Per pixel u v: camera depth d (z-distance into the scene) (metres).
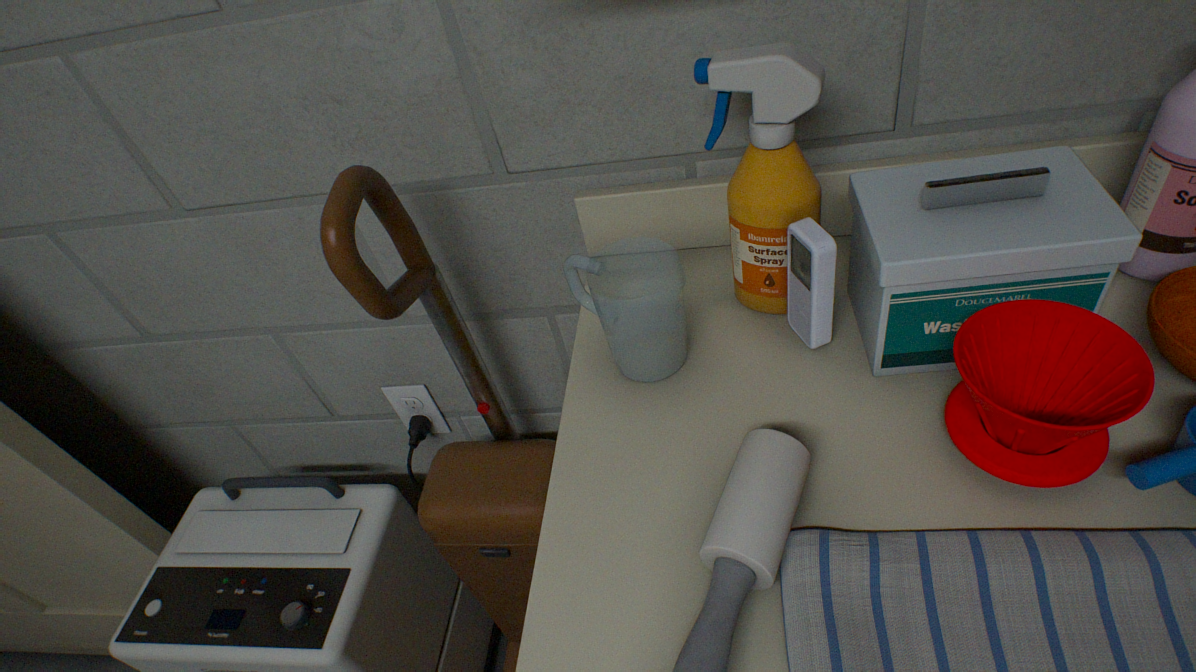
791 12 0.577
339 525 0.968
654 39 0.604
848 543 0.469
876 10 0.569
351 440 1.121
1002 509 0.479
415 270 0.710
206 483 1.277
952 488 0.496
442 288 0.746
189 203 0.790
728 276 0.701
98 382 1.070
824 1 0.568
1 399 1.135
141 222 0.822
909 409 0.550
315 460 1.178
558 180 0.721
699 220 0.714
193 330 0.958
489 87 0.651
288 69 0.658
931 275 0.491
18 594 1.318
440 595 1.127
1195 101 0.499
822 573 0.456
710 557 0.462
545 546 0.525
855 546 0.467
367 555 0.938
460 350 0.804
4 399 1.134
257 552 0.963
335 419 1.085
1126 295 0.590
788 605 0.452
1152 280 0.591
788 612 0.449
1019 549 0.448
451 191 0.744
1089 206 0.489
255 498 1.039
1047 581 0.432
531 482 0.859
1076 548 0.440
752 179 0.561
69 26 0.648
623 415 0.600
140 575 1.163
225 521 1.011
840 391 0.575
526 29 0.608
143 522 1.074
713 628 0.424
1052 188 0.510
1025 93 0.607
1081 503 0.472
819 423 0.556
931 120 0.633
